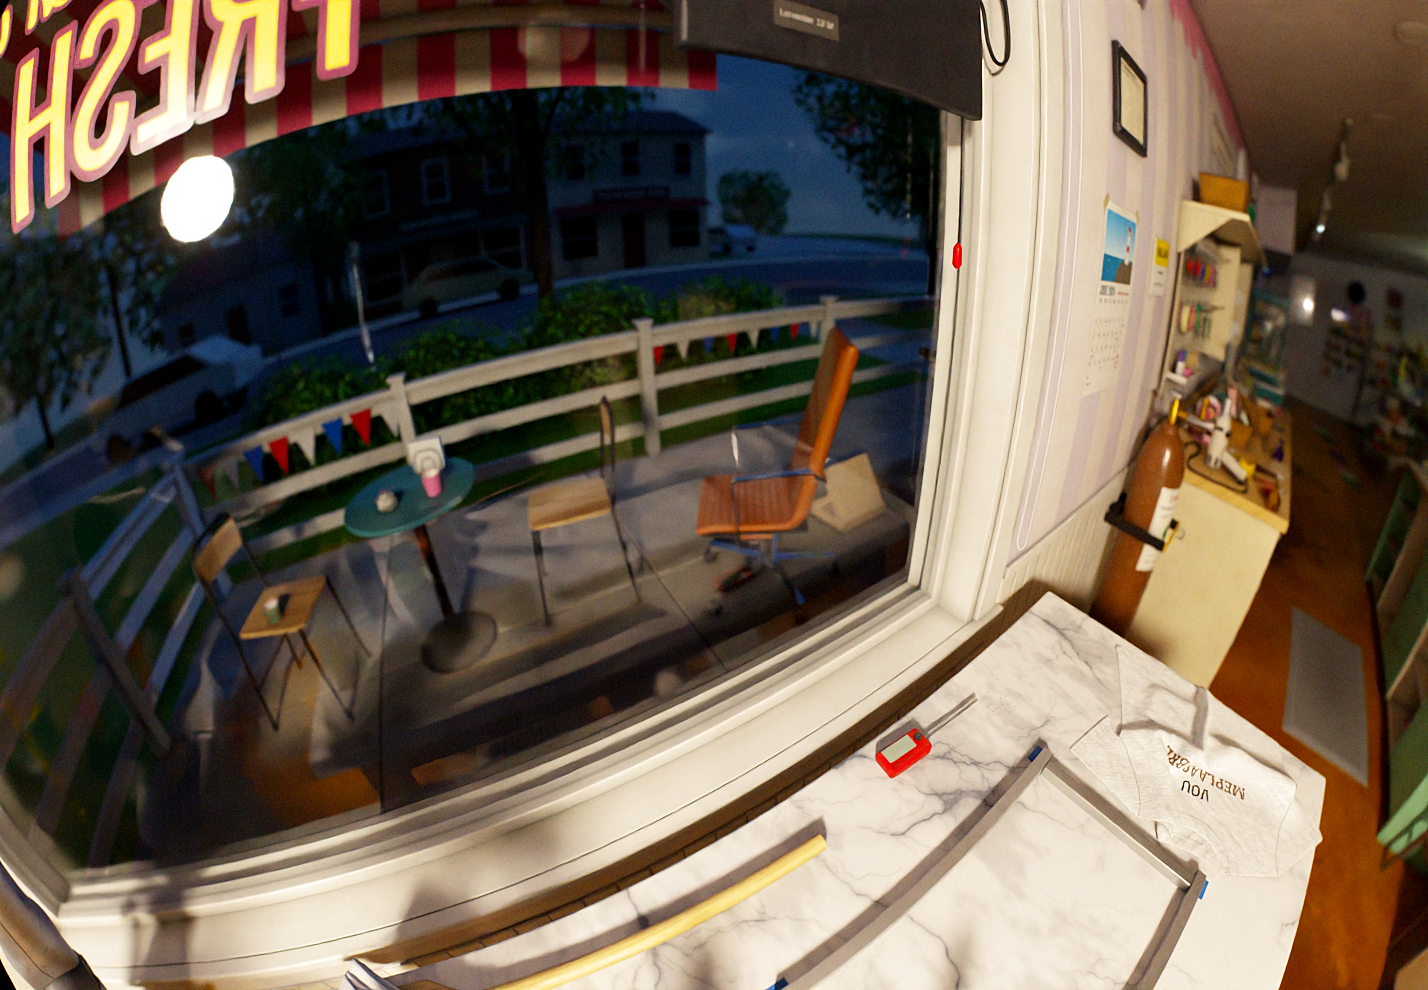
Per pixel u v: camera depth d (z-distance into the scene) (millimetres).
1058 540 1208
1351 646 1456
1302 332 5756
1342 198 2066
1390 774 748
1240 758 524
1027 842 547
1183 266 1284
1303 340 5774
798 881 545
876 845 580
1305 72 909
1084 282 861
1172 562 1516
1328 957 468
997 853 543
